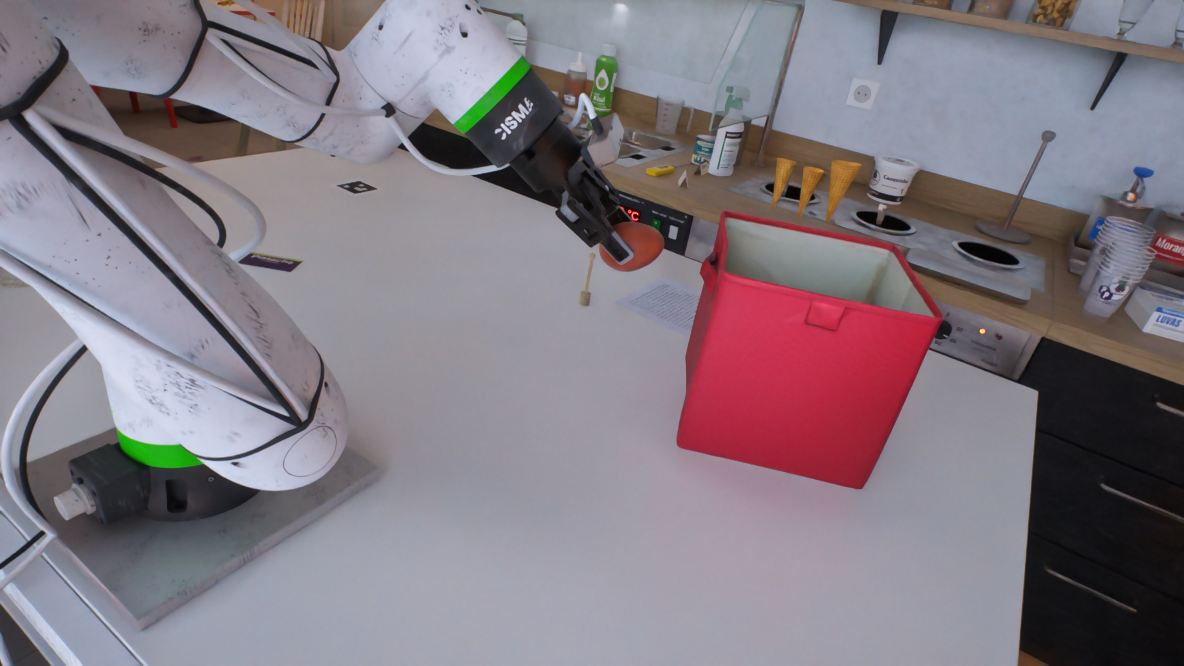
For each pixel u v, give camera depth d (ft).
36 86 1.099
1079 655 5.198
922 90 6.500
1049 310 4.638
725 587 2.520
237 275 1.589
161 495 2.285
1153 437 4.460
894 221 5.999
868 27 6.569
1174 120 5.600
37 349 3.107
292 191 5.301
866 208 6.197
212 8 1.874
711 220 5.567
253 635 2.068
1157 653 4.890
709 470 3.104
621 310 4.389
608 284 4.708
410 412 3.132
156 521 2.308
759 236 3.549
